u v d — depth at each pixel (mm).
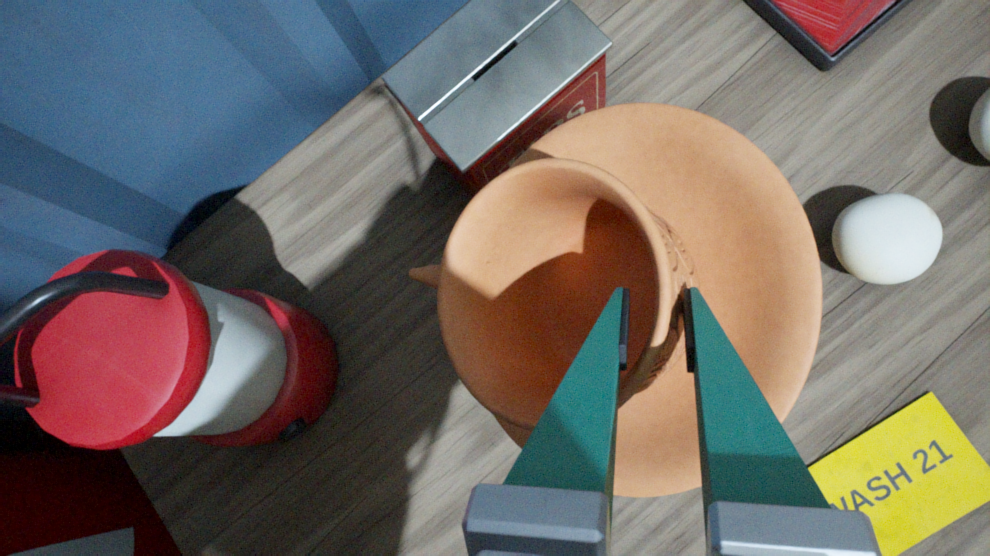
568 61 340
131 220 440
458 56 350
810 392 377
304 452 415
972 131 368
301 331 375
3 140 346
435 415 407
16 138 354
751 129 411
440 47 352
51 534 418
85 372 275
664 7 435
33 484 428
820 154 402
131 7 342
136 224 445
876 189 393
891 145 396
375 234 435
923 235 344
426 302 421
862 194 393
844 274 387
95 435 269
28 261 431
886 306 380
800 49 412
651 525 376
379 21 473
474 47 349
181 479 423
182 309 275
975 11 404
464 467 398
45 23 321
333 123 455
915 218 346
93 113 377
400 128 447
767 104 412
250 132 474
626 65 431
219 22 381
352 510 403
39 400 276
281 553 405
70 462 478
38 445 525
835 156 400
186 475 423
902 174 392
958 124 393
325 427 416
